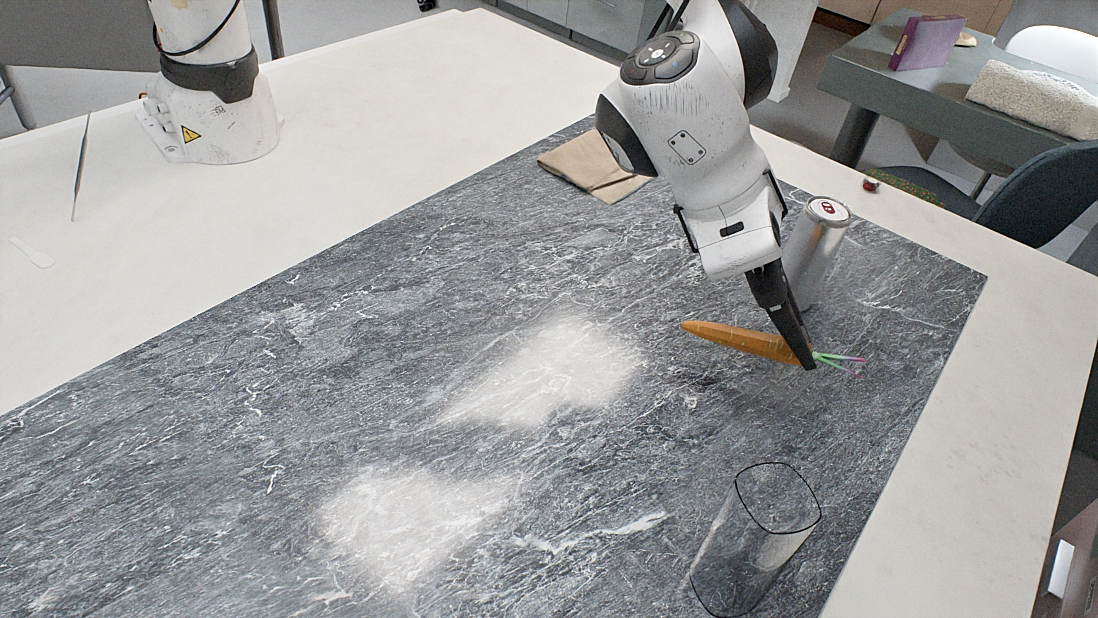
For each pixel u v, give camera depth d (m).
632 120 0.587
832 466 0.704
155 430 0.640
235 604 0.534
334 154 1.027
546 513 0.626
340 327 0.765
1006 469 0.732
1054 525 1.789
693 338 0.821
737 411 0.744
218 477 0.613
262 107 0.987
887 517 0.670
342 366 0.724
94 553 0.550
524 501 0.632
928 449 0.740
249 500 0.600
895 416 0.766
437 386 0.720
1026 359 0.870
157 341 0.719
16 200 0.863
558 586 0.577
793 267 0.832
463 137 1.109
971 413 0.788
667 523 0.633
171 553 0.557
